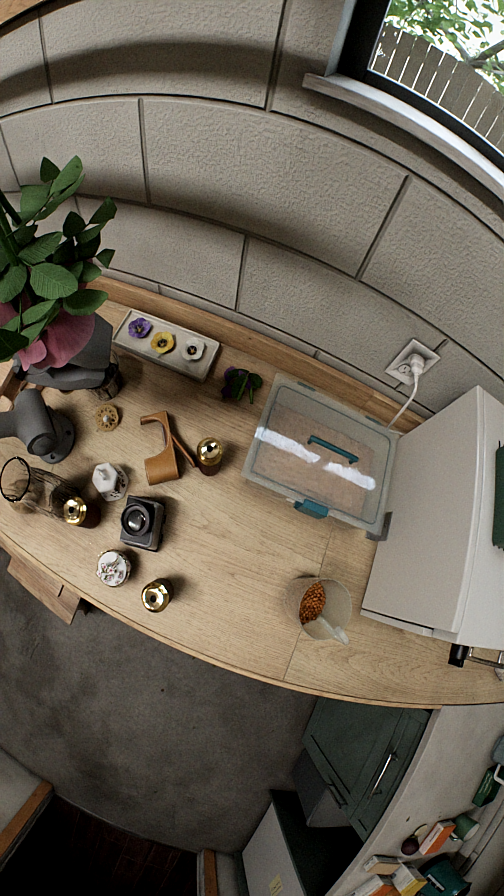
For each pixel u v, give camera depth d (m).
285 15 0.135
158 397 0.666
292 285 0.516
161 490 0.610
